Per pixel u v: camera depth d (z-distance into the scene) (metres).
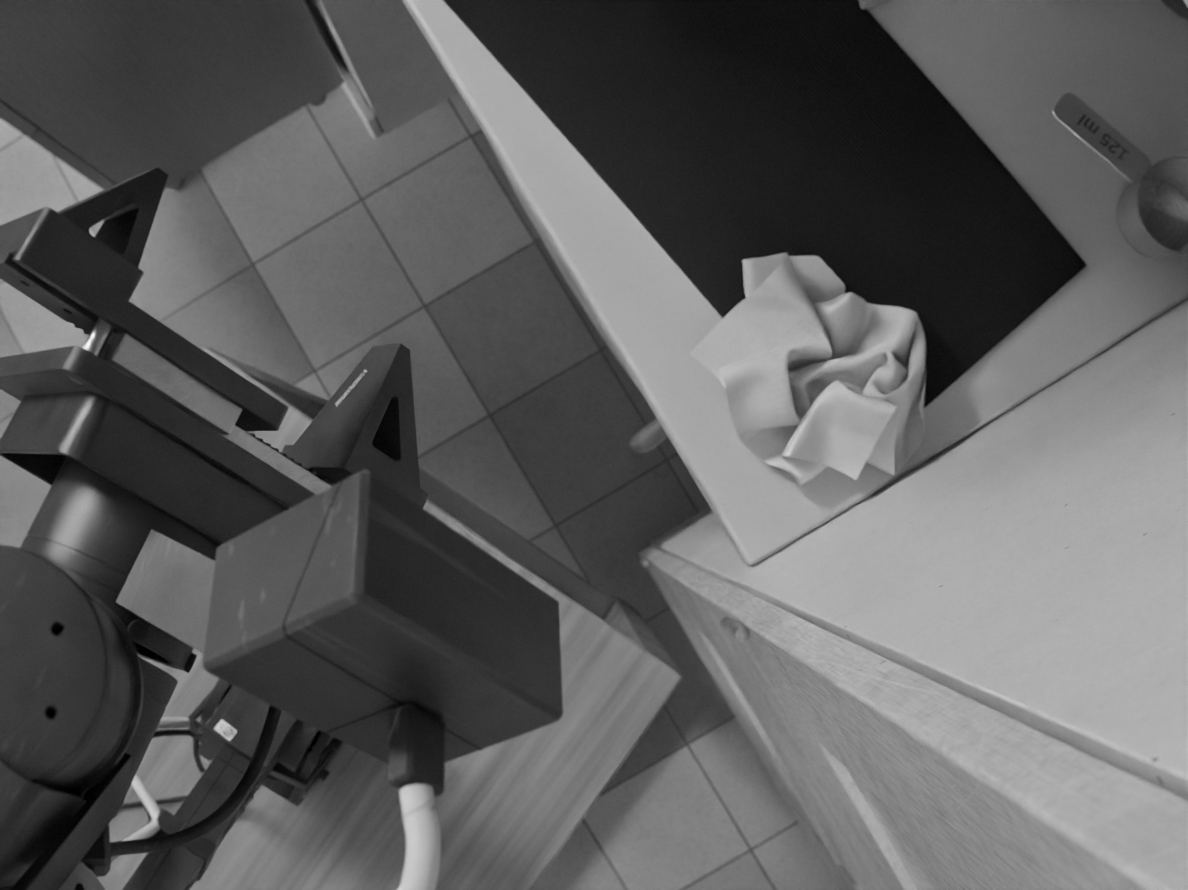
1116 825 0.237
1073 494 0.532
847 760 0.599
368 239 1.822
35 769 0.296
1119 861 0.224
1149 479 0.477
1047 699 0.321
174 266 1.820
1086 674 0.321
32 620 0.305
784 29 0.918
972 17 0.924
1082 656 0.336
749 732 1.677
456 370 1.816
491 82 0.921
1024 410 0.876
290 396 1.321
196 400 0.372
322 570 0.275
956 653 0.411
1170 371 0.674
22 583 0.307
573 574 1.670
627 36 0.918
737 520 0.911
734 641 0.893
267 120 1.680
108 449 0.357
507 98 0.920
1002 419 0.899
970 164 0.916
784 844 1.796
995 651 0.388
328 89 1.698
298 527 0.287
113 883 1.791
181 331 1.817
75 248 0.346
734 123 0.916
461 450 1.813
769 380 0.867
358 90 1.739
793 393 0.894
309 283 1.819
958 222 0.914
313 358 1.816
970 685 0.373
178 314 1.817
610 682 1.100
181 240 1.821
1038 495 0.574
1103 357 0.895
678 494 1.811
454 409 1.814
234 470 0.377
